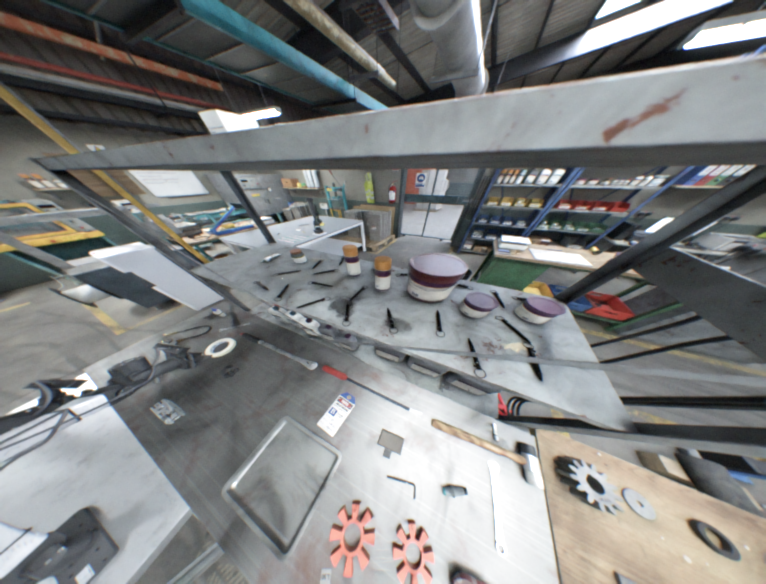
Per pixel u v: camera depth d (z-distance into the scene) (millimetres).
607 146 86
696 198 2054
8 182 2164
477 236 3098
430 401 614
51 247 2540
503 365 431
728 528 440
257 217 1052
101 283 1638
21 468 504
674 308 1385
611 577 387
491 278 1913
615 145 85
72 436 565
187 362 653
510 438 528
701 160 173
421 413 569
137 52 2634
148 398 624
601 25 3902
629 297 2262
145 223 1723
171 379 681
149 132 2994
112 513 437
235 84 3561
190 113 3068
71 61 2288
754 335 256
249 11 2753
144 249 1514
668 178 2024
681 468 889
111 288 1700
